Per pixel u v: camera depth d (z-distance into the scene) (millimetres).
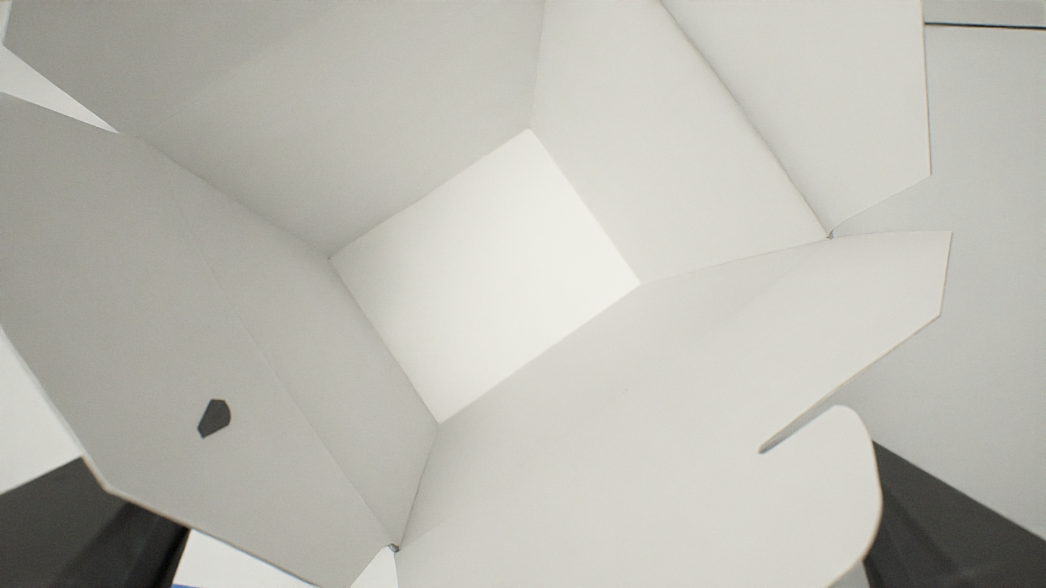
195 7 114
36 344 71
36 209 88
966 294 276
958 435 264
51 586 60
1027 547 72
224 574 281
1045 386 265
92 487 74
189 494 77
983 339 271
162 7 110
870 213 288
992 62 298
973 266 279
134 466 72
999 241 280
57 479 75
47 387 68
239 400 102
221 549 284
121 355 83
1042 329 270
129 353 85
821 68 110
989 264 278
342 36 146
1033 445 260
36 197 89
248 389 107
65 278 83
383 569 275
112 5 104
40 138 100
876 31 98
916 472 86
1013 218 281
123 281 95
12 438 305
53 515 69
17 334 70
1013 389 266
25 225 83
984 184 286
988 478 259
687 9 131
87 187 103
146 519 74
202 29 120
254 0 121
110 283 91
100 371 77
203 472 82
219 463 86
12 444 305
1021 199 283
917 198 288
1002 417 264
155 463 75
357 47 152
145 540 74
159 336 94
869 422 269
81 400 71
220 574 281
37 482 74
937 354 272
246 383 108
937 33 304
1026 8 289
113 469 69
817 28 106
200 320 107
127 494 68
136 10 107
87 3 101
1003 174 286
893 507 79
